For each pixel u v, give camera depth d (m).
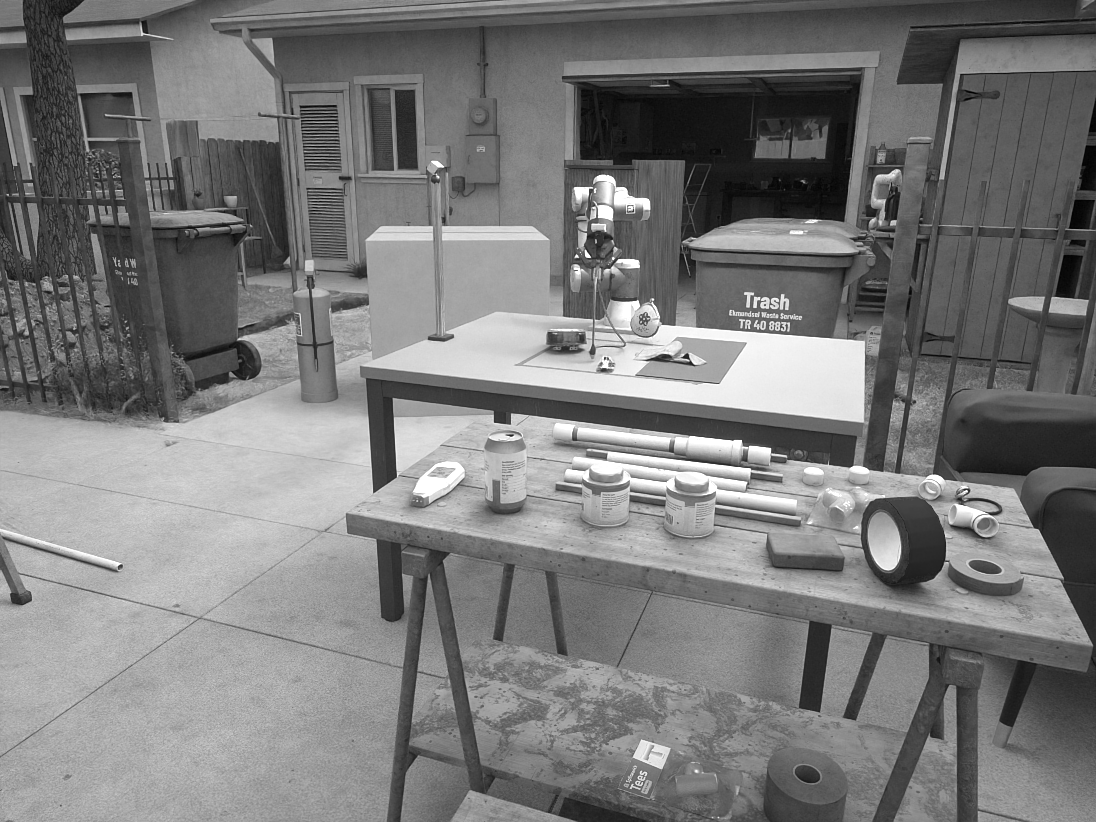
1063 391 3.768
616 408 1.862
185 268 4.268
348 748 1.811
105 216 4.285
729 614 2.364
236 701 1.964
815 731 1.481
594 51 7.810
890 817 1.087
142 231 3.710
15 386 4.335
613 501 1.187
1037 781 1.733
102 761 1.765
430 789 1.695
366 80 8.697
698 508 1.152
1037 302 3.904
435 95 8.501
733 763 1.400
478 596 2.449
